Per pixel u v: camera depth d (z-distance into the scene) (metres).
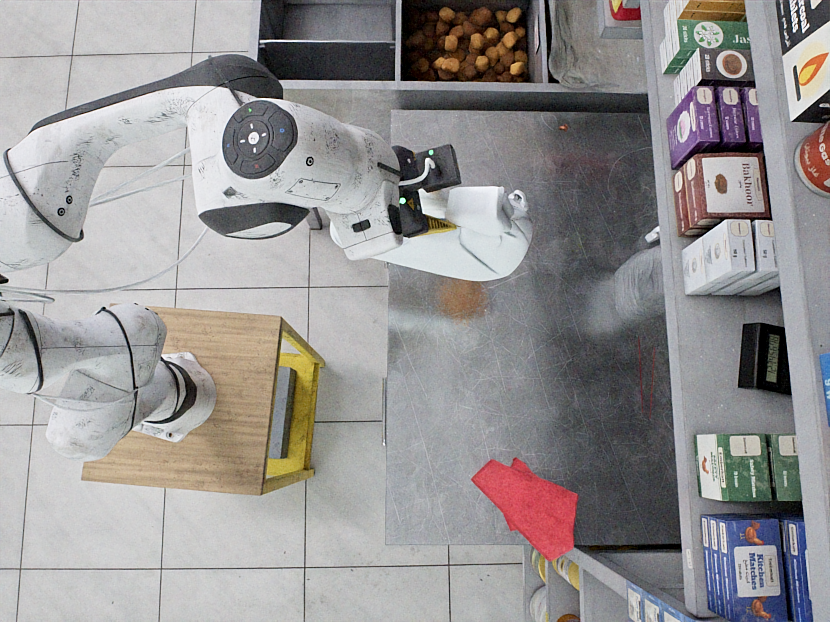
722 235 0.704
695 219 0.764
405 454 1.188
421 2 1.461
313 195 0.577
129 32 2.305
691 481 0.756
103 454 0.953
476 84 1.298
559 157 1.311
